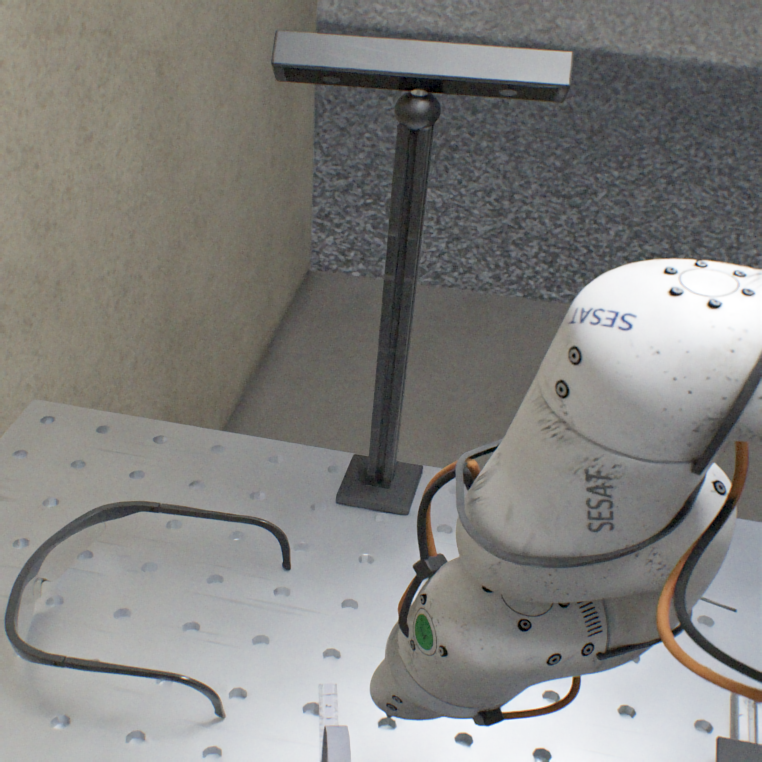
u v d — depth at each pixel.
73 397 1.315
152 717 0.752
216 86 1.602
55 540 0.824
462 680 0.549
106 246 1.319
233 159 1.761
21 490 0.922
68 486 0.928
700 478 0.444
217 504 0.920
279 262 2.224
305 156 2.257
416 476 0.944
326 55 0.653
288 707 0.764
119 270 1.376
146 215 1.430
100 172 1.257
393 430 0.879
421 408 2.152
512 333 2.375
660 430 0.403
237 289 1.948
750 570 0.891
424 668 0.570
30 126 1.070
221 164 1.703
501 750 0.745
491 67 0.651
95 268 1.300
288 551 0.851
